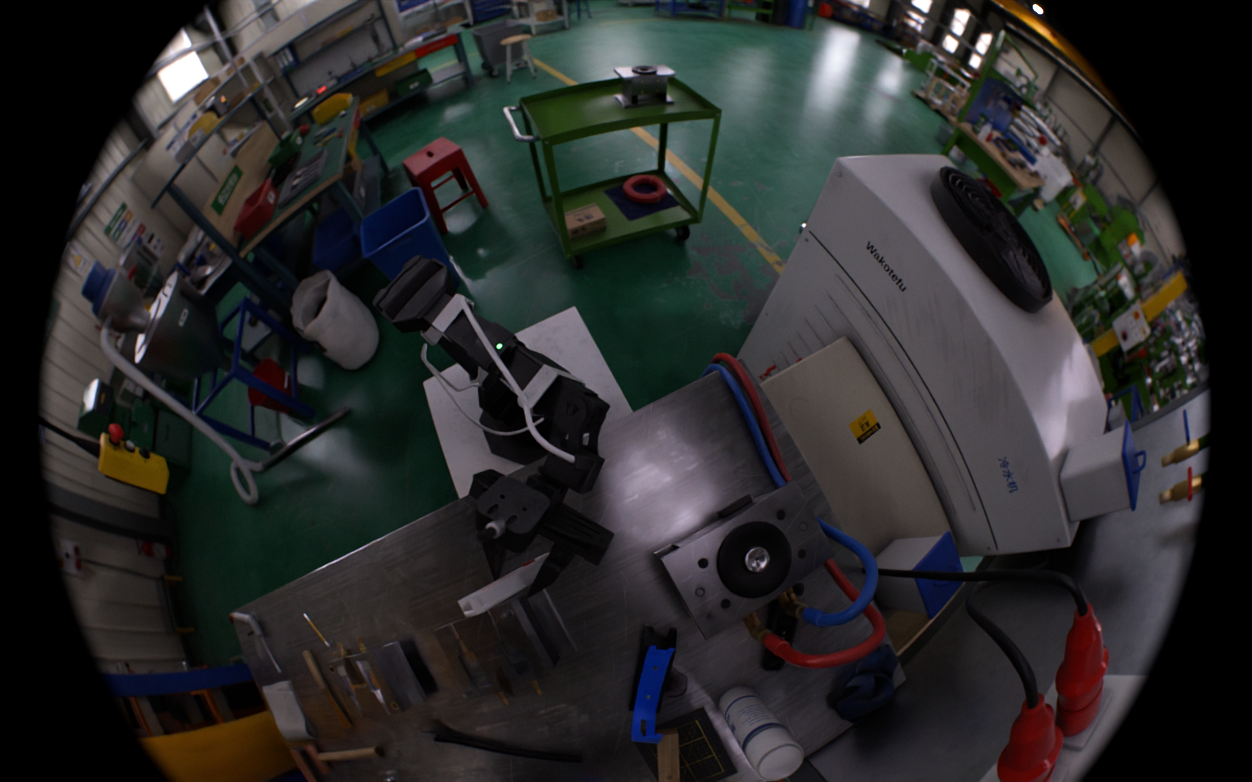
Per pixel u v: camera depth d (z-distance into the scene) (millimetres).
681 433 617
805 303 872
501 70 2779
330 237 1613
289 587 518
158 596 803
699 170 1958
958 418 535
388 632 506
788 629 490
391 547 558
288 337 1427
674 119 1017
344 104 1316
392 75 2346
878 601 573
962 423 527
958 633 448
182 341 669
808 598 523
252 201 955
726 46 3035
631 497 586
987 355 419
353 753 382
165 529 1140
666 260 1711
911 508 634
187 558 1173
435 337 518
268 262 1123
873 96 2791
